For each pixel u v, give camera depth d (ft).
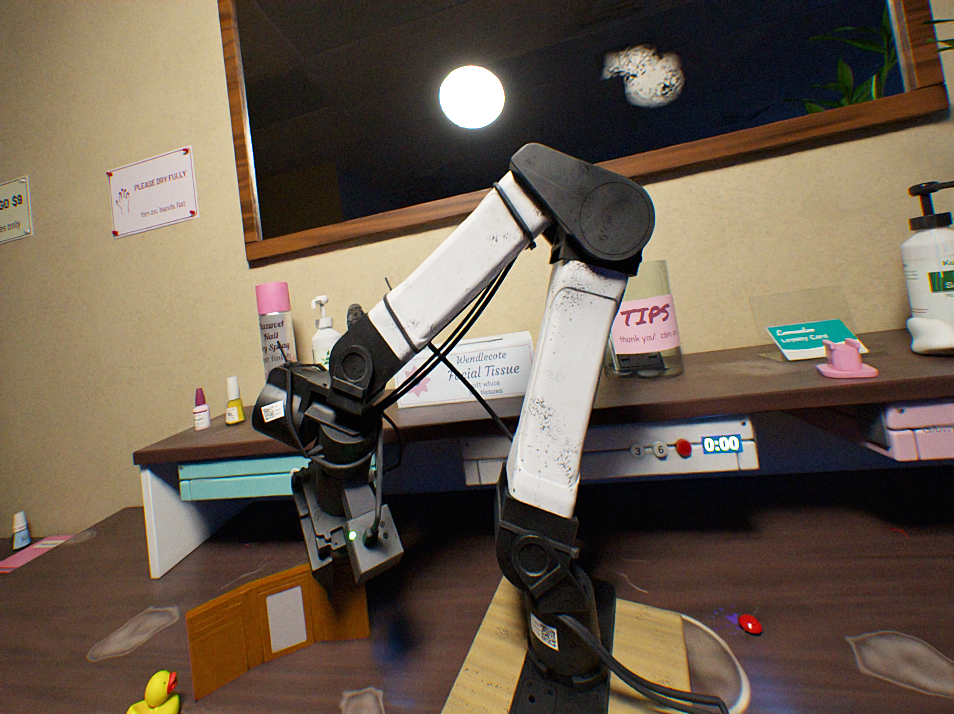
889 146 1.887
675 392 1.473
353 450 1.134
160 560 1.953
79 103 3.103
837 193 1.933
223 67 2.788
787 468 1.937
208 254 2.800
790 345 1.645
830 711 0.933
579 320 1.037
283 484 1.770
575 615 1.009
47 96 3.184
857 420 1.371
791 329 1.692
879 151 1.896
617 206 0.965
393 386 2.462
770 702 0.972
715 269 2.053
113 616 1.709
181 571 1.966
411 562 1.739
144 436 2.915
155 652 1.465
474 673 1.123
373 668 1.248
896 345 1.602
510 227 1.066
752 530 1.584
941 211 1.838
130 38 2.989
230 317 2.750
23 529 3.027
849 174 1.922
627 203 0.961
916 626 1.098
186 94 2.861
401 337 1.095
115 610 1.748
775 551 1.455
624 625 1.197
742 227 2.027
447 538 1.872
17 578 2.162
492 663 1.144
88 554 2.300
